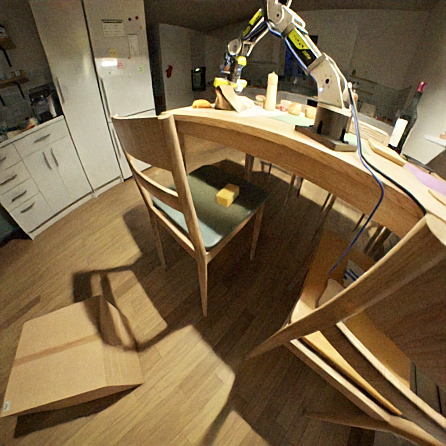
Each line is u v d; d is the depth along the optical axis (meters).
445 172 0.381
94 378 0.275
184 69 3.203
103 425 0.317
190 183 0.710
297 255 0.967
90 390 0.249
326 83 0.253
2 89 0.561
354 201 0.284
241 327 0.678
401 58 0.948
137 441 0.307
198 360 0.570
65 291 0.714
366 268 0.370
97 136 1.211
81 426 0.290
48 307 0.613
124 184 1.650
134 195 1.474
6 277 0.666
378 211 0.243
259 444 0.320
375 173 0.211
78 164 1.179
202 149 2.334
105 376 0.290
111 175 1.518
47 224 1.120
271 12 0.266
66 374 0.257
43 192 0.968
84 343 0.335
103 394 0.350
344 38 1.227
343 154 0.264
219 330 0.670
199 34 2.875
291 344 0.288
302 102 2.093
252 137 0.428
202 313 0.730
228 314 0.727
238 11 1.880
